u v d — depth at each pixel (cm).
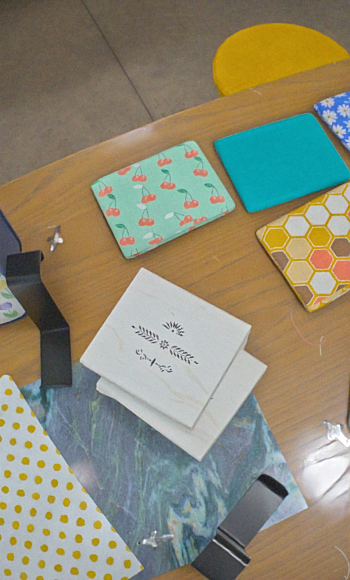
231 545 36.5
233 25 177.6
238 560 35.7
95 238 59.2
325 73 66.7
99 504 48.2
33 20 188.5
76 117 164.9
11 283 46.1
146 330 45.2
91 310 55.9
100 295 56.5
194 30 177.7
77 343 54.6
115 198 59.2
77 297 56.6
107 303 56.1
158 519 47.3
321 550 44.9
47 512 47.8
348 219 56.2
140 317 45.7
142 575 45.3
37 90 171.7
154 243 57.1
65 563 46.0
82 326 55.3
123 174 60.4
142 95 166.3
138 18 182.9
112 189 59.7
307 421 49.8
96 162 63.3
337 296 54.0
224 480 48.3
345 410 49.9
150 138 64.1
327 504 46.6
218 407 44.4
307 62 104.0
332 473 47.7
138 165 60.8
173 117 65.1
